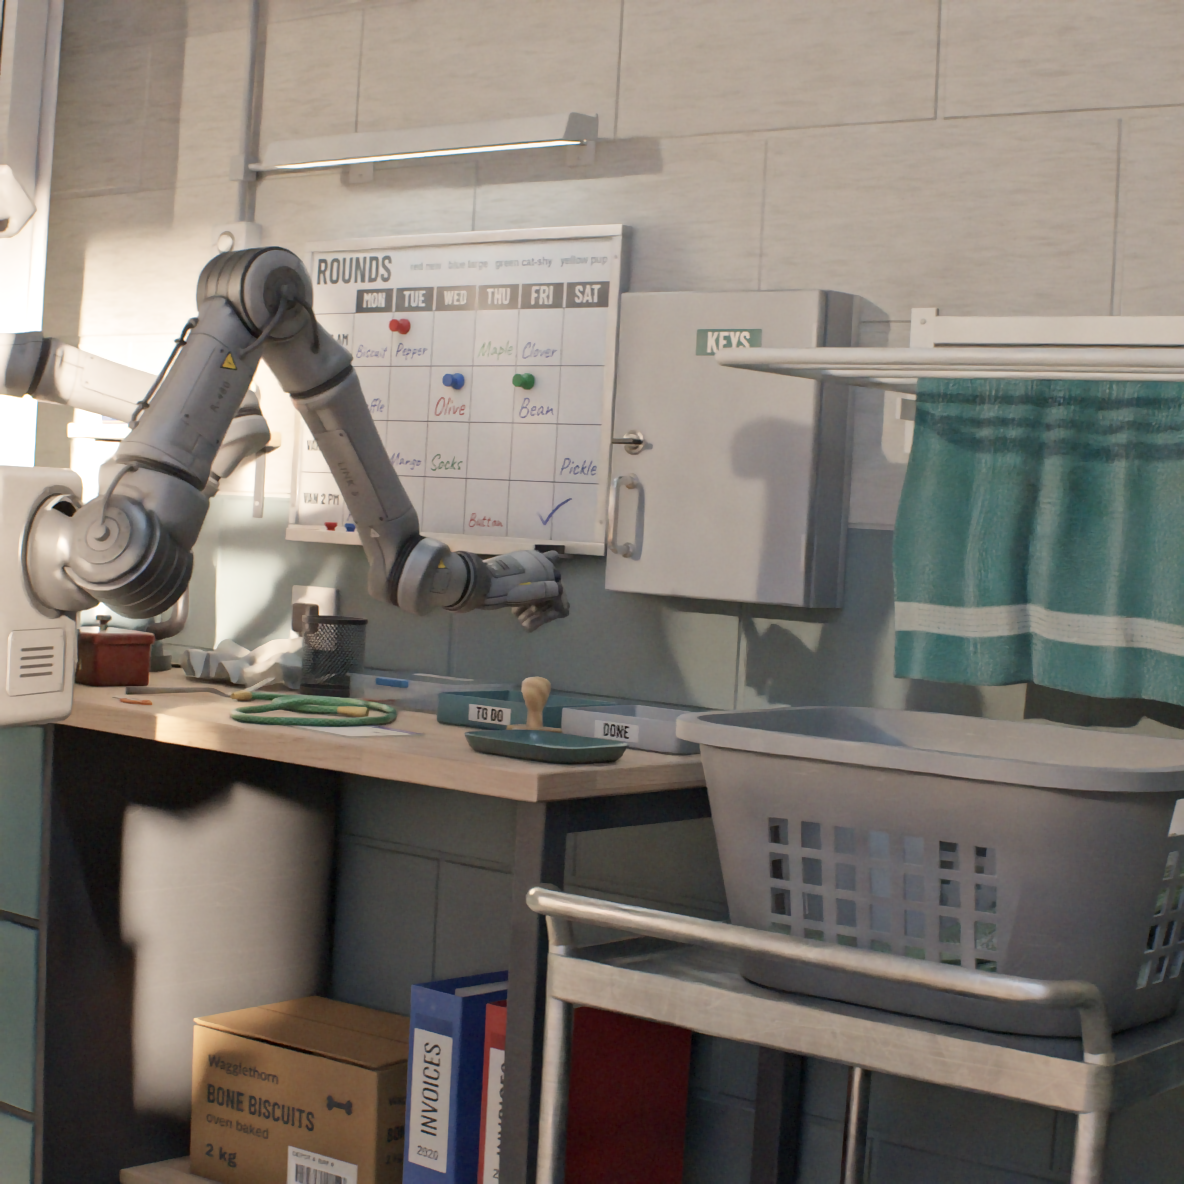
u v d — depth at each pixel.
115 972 2.738
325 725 2.417
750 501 2.515
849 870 2.232
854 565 2.521
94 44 3.388
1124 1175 2.302
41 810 2.660
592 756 2.217
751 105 2.610
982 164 2.416
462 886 2.894
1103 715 2.325
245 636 3.156
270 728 2.388
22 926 2.688
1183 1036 1.780
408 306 2.938
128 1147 2.769
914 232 2.471
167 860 2.791
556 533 2.777
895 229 2.486
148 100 3.307
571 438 2.762
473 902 2.882
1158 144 2.283
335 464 2.263
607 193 2.747
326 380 2.209
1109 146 2.319
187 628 3.234
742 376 2.522
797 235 2.569
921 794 1.877
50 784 2.647
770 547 2.498
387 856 2.979
